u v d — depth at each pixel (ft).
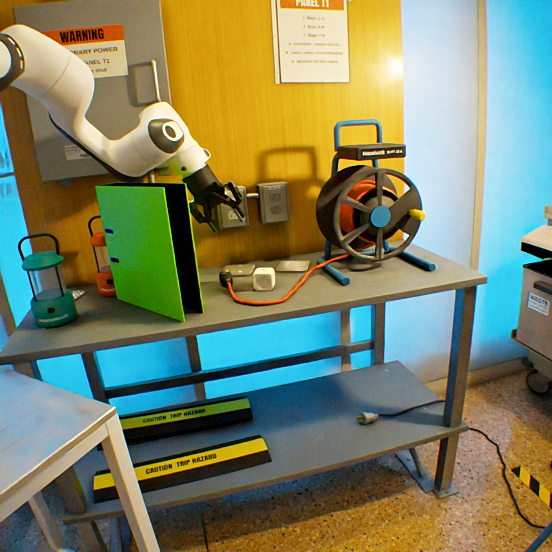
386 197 3.793
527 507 4.178
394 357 5.904
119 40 3.321
